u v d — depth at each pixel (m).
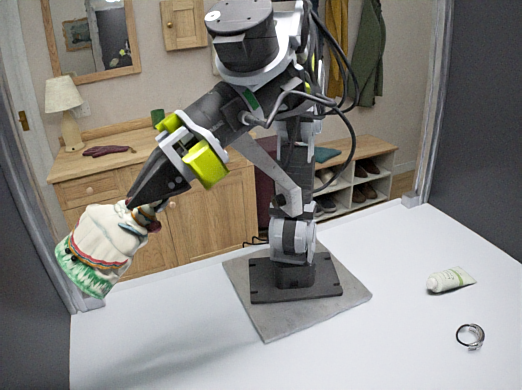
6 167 0.431
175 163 0.273
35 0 1.286
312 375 0.468
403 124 2.636
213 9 0.247
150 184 0.274
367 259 0.704
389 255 0.708
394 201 0.919
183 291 0.654
